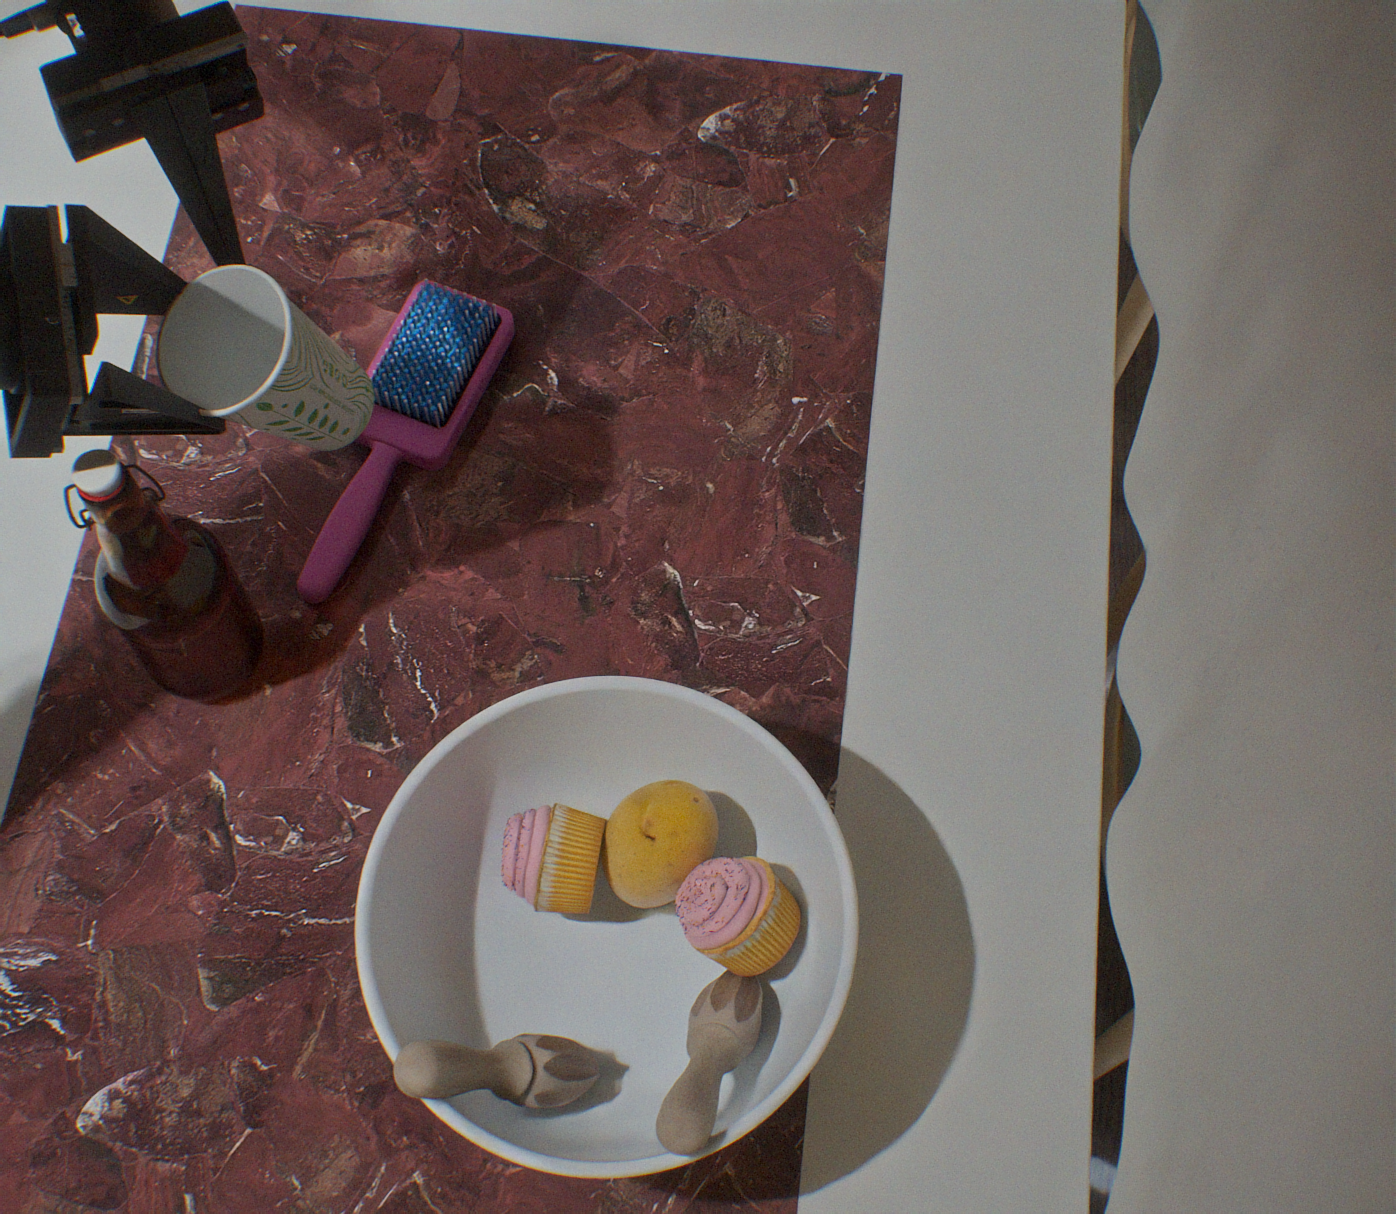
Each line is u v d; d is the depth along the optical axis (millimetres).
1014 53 1325
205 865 1070
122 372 844
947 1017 1041
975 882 1074
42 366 819
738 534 1163
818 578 1151
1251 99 1020
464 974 1016
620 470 1180
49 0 904
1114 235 1262
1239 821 826
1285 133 927
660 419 1196
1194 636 979
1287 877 777
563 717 1011
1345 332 743
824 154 1285
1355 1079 658
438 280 1238
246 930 1055
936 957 1055
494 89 1304
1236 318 948
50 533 1158
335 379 948
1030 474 1185
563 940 1045
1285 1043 756
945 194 1274
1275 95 976
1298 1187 678
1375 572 670
